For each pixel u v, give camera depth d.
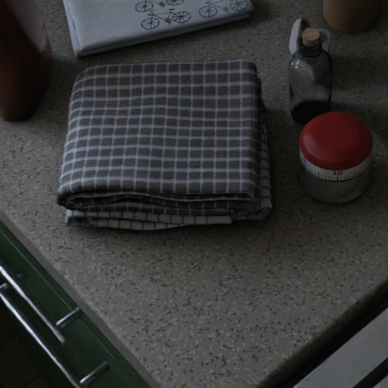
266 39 0.975
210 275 0.810
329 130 0.815
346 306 0.781
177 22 0.976
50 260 0.835
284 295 0.792
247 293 0.796
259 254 0.819
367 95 0.918
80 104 0.852
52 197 0.876
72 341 1.139
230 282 0.804
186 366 0.761
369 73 0.935
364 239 0.819
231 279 0.806
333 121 0.820
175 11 0.988
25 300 0.941
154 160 0.805
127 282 0.813
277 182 0.864
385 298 0.816
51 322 0.922
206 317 0.786
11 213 0.869
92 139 0.823
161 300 0.800
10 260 1.161
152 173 0.797
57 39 1.001
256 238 0.829
